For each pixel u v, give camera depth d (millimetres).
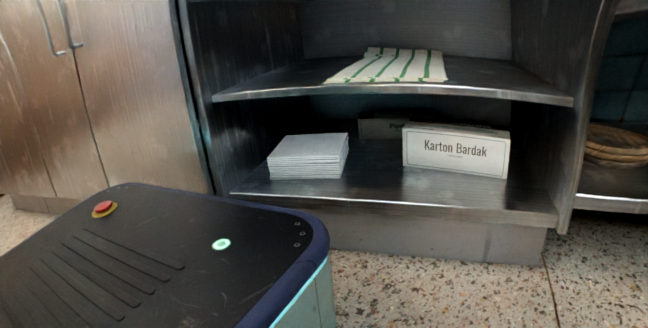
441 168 751
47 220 1190
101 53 657
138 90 675
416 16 932
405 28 965
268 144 943
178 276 353
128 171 808
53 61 718
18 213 1327
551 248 687
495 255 677
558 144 544
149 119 704
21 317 307
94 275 366
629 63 767
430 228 703
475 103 1005
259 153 901
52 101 792
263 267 351
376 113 993
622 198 467
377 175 768
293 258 358
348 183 750
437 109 1064
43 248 442
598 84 823
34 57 735
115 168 821
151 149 745
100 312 312
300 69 863
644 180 508
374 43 1025
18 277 379
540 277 619
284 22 960
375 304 644
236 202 485
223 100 682
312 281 362
